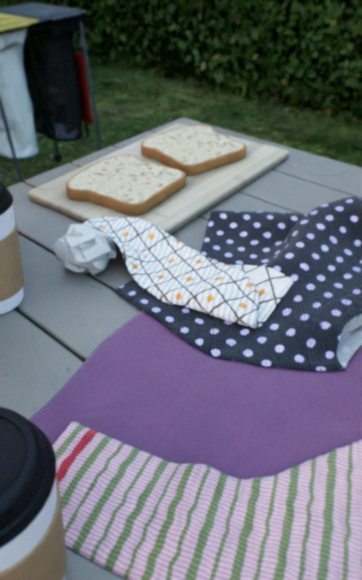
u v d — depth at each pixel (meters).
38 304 0.448
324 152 2.420
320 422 0.337
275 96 2.795
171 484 0.296
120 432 0.336
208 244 0.500
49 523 0.211
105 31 3.478
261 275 0.433
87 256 0.452
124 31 3.327
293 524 0.280
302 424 0.336
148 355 0.392
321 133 2.517
